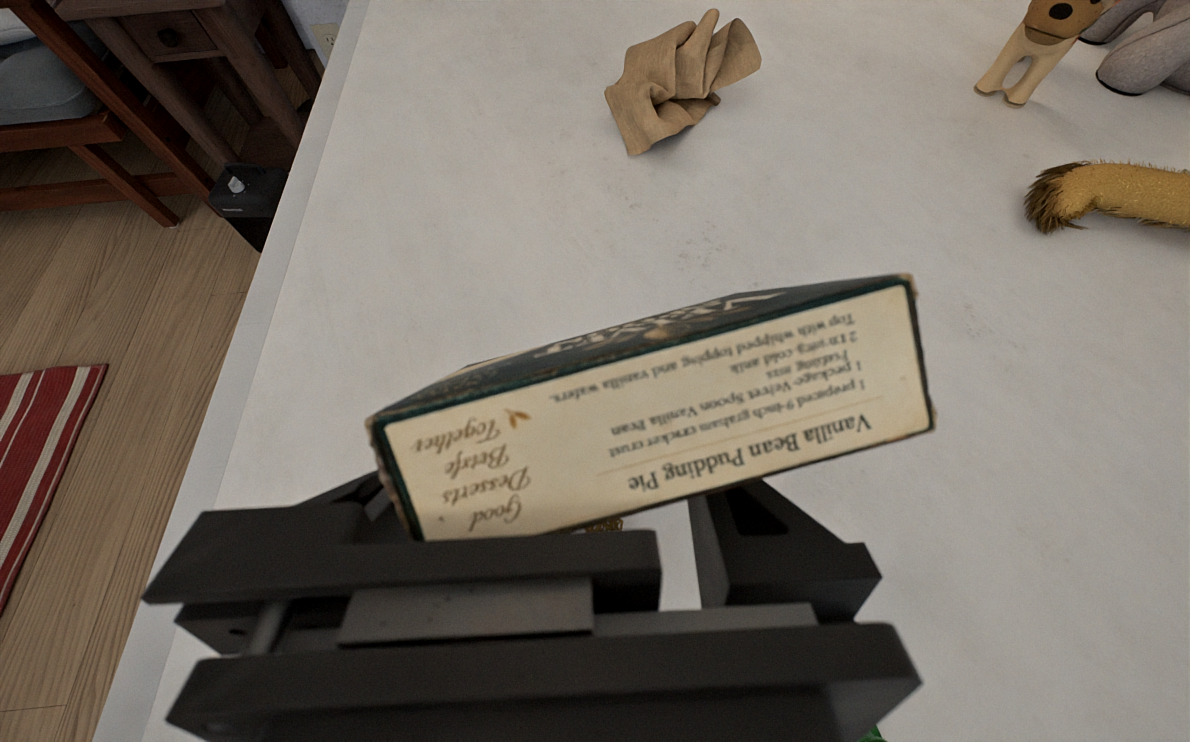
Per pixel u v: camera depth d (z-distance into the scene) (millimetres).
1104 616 269
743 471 91
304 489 322
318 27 1197
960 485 306
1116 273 378
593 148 474
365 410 348
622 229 422
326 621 84
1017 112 474
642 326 113
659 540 298
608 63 542
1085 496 300
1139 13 485
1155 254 385
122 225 1457
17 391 1181
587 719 63
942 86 498
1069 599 273
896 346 90
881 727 249
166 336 1254
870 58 526
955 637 267
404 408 87
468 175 463
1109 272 379
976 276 382
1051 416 325
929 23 553
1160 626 265
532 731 62
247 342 384
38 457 1096
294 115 1211
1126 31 530
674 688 62
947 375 343
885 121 475
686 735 61
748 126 480
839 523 298
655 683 63
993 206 417
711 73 463
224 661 68
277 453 335
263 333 388
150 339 1251
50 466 1083
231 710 63
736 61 465
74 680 890
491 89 527
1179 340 348
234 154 1302
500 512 91
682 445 90
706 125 484
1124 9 486
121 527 1021
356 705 62
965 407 331
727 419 90
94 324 1282
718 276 393
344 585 76
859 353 90
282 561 80
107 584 968
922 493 305
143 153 1618
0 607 946
